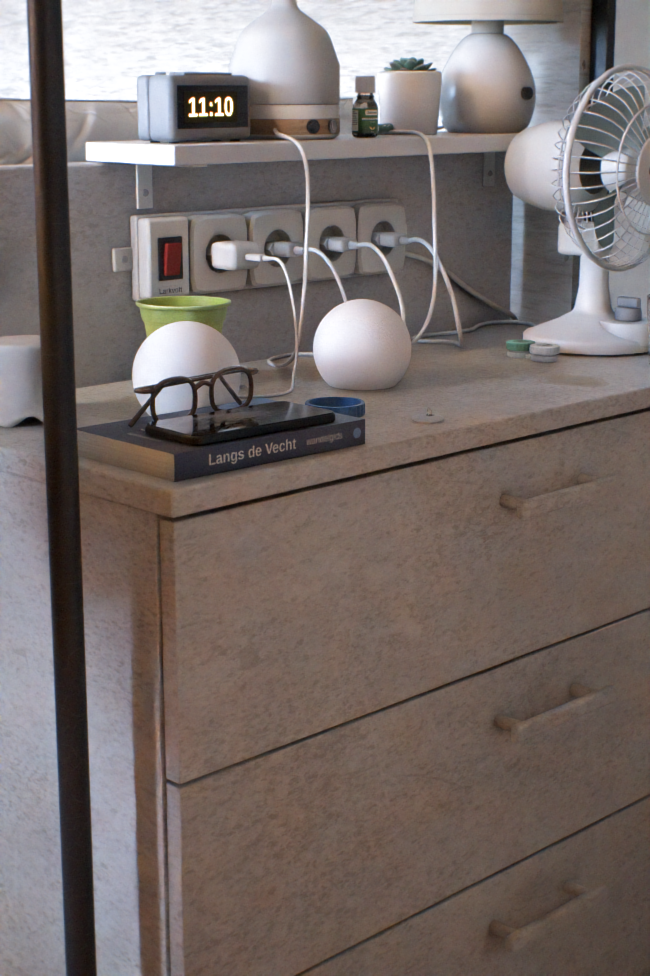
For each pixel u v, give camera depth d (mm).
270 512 1342
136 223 1713
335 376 1664
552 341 1889
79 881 1334
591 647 1703
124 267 1719
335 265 1901
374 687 1470
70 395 1247
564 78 2105
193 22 2571
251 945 1411
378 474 1428
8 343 1473
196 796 1336
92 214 1686
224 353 1509
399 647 1485
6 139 1704
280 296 1891
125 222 1717
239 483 1304
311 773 1430
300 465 1350
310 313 1929
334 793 1455
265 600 1355
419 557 1485
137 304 1637
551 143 1887
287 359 1856
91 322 1707
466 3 1921
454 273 2098
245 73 1737
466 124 1987
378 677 1472
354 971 1516
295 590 1378
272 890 1419
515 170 1926
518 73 1977
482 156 2099
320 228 1874
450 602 1527
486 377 1743
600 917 1802
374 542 1438
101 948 1435
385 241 1932
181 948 1356
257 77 1729
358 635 1443
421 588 1494
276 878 1420
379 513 1437
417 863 1556
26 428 1483
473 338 2011
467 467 1512
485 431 1512
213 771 1345
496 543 1561
